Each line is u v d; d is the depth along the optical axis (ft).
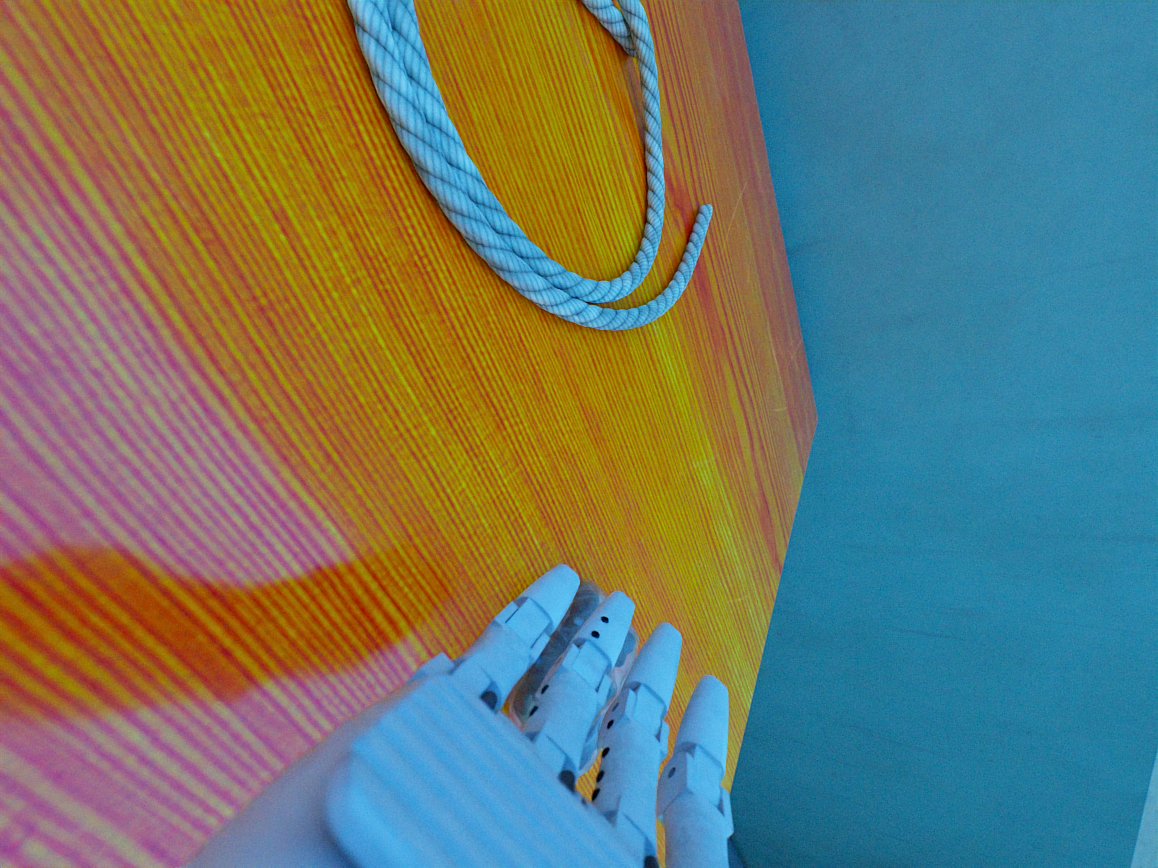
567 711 0.328
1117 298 1.843
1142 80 1.534
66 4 0.318
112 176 0.330
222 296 0.377
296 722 0.399
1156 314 1.817
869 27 1.756
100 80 0.329
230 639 0.366
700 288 1.226
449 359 0.554
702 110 1.331
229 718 0.362
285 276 0.416
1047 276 1.904
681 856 0.304
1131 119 1.588
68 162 0.313
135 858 0.317
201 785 0.346
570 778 0.267
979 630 2.986
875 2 1.714
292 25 0.436
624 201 0.926
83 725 0.302
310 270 0.433
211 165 0.377
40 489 0.294
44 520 0.294
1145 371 1.923
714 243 1.338
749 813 6.294
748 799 6.063
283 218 0.418
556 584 0.444
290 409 0.412
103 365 0.320
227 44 0.393
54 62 0.312
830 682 3.974
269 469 0.395
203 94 0.377
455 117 0.588
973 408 2.297
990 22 1.615
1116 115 1.598
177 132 0.361
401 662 0.479
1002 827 3.952
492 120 0.641
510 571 0.610
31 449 0.292
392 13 0.491
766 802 5.857
